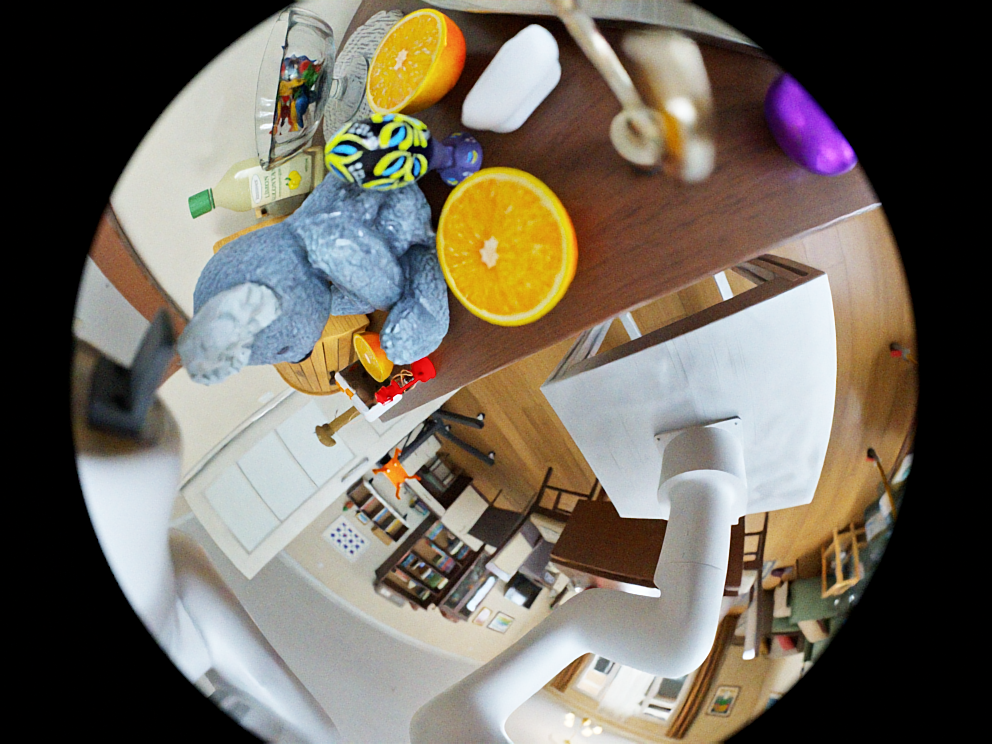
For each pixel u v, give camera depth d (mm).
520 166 94
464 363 227
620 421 303
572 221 100
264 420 892
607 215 88
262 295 71
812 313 76
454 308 192
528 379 1399
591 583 810
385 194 108
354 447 1198
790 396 121
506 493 2724
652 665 66
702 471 175
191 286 166
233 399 559
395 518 2552
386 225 123
